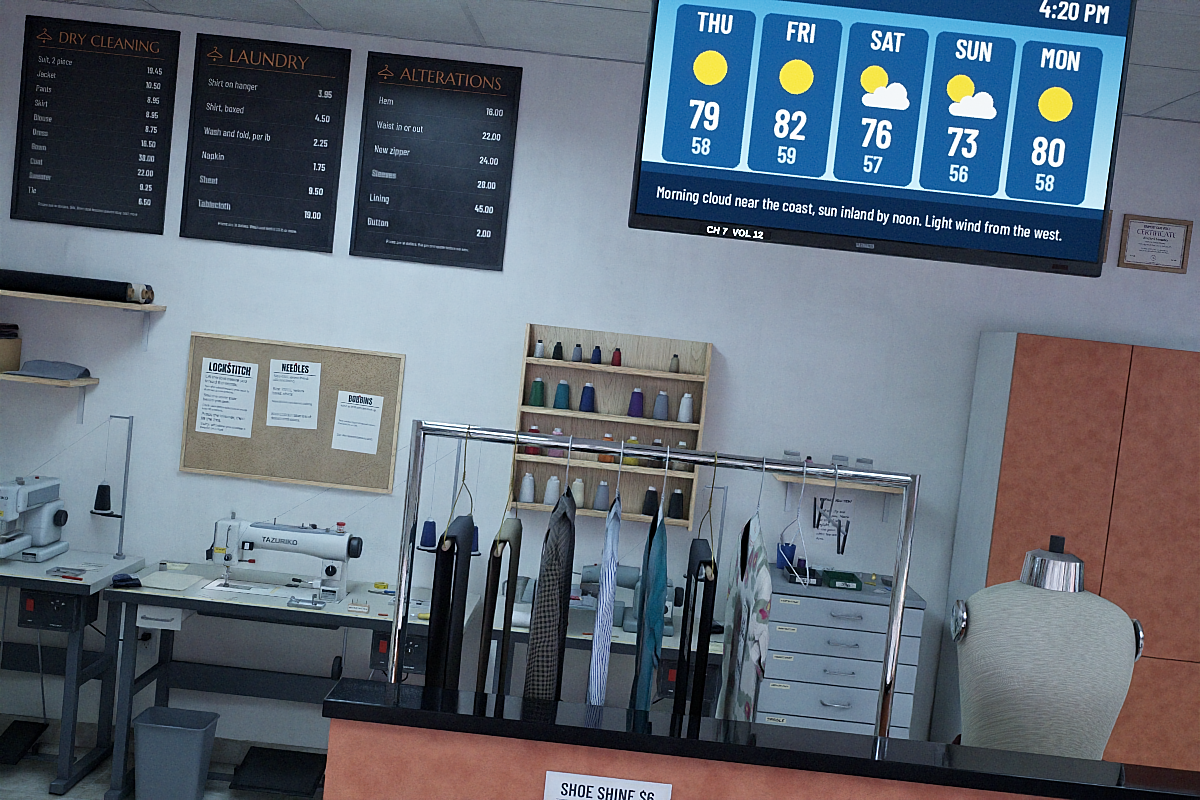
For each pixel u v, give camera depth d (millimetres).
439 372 4878
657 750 2037
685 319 4852
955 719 4600
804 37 1965
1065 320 4832
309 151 4829
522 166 4827
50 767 4741
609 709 2146
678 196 1982
